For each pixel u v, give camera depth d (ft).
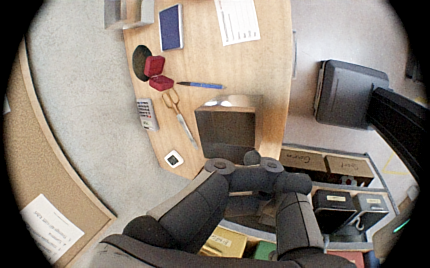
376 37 1.422
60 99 0.665
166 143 1.561
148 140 1.724
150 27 0.903
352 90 1.900
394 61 1.340
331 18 1.893
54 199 0.567
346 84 1.927
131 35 1.026
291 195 0.206
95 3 0.650
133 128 1.479
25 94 0.349
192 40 0.832
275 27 0.586
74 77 0.747
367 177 2.333
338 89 2.066
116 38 1.021
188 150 1.425
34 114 0.445
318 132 3.429
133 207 1.501
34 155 0.449
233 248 1.649
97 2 0.662
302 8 2.121
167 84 0.999
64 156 0.705
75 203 0.762
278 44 0.629
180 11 0.723
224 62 0.823
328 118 2.433
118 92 1.220
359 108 1.947
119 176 1.323
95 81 0.953
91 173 0.993
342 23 1.804
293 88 3.259
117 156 1.297
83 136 0.915
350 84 1.877
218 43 0.774
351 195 2.002
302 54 2.727
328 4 1.736
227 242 1.755
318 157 3.246
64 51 0.589
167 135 1.472
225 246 1.695
